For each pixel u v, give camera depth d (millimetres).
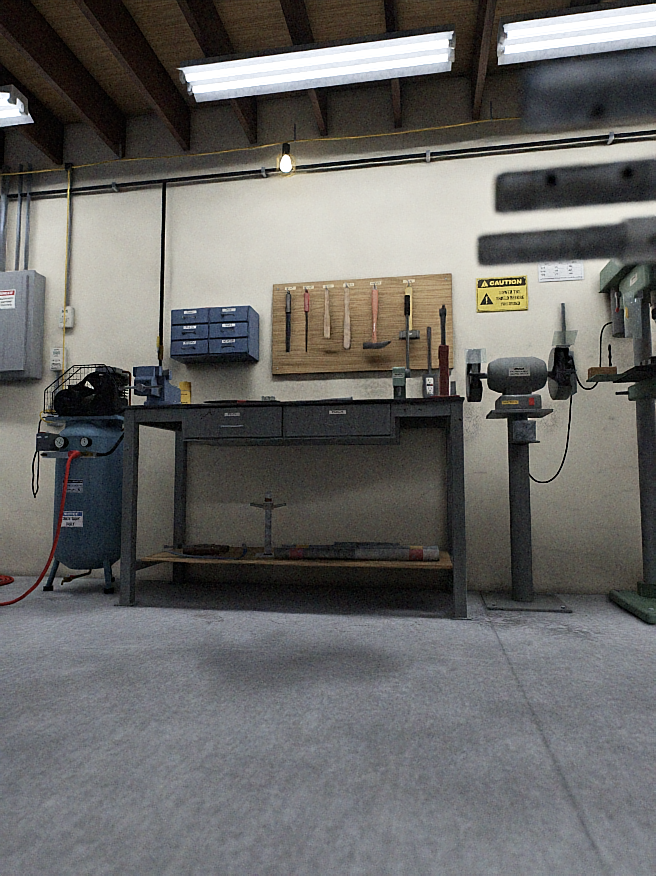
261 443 2685
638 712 1328
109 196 3330
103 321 3274
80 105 2898
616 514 2716
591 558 2720
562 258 610
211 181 3223
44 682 1529
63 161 3403
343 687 1490
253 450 3057
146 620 2205
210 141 3243
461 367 2897
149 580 3085
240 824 898
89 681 1537
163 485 3131
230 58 2512
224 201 3199
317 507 2972
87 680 1544
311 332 3030
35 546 3239
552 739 1190
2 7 2365
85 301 3304
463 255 2940
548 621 2182
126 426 2534
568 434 2634
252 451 3057
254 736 1206
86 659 1725
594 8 2249
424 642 1902
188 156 3260
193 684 1513
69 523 2723
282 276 3104
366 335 2976
